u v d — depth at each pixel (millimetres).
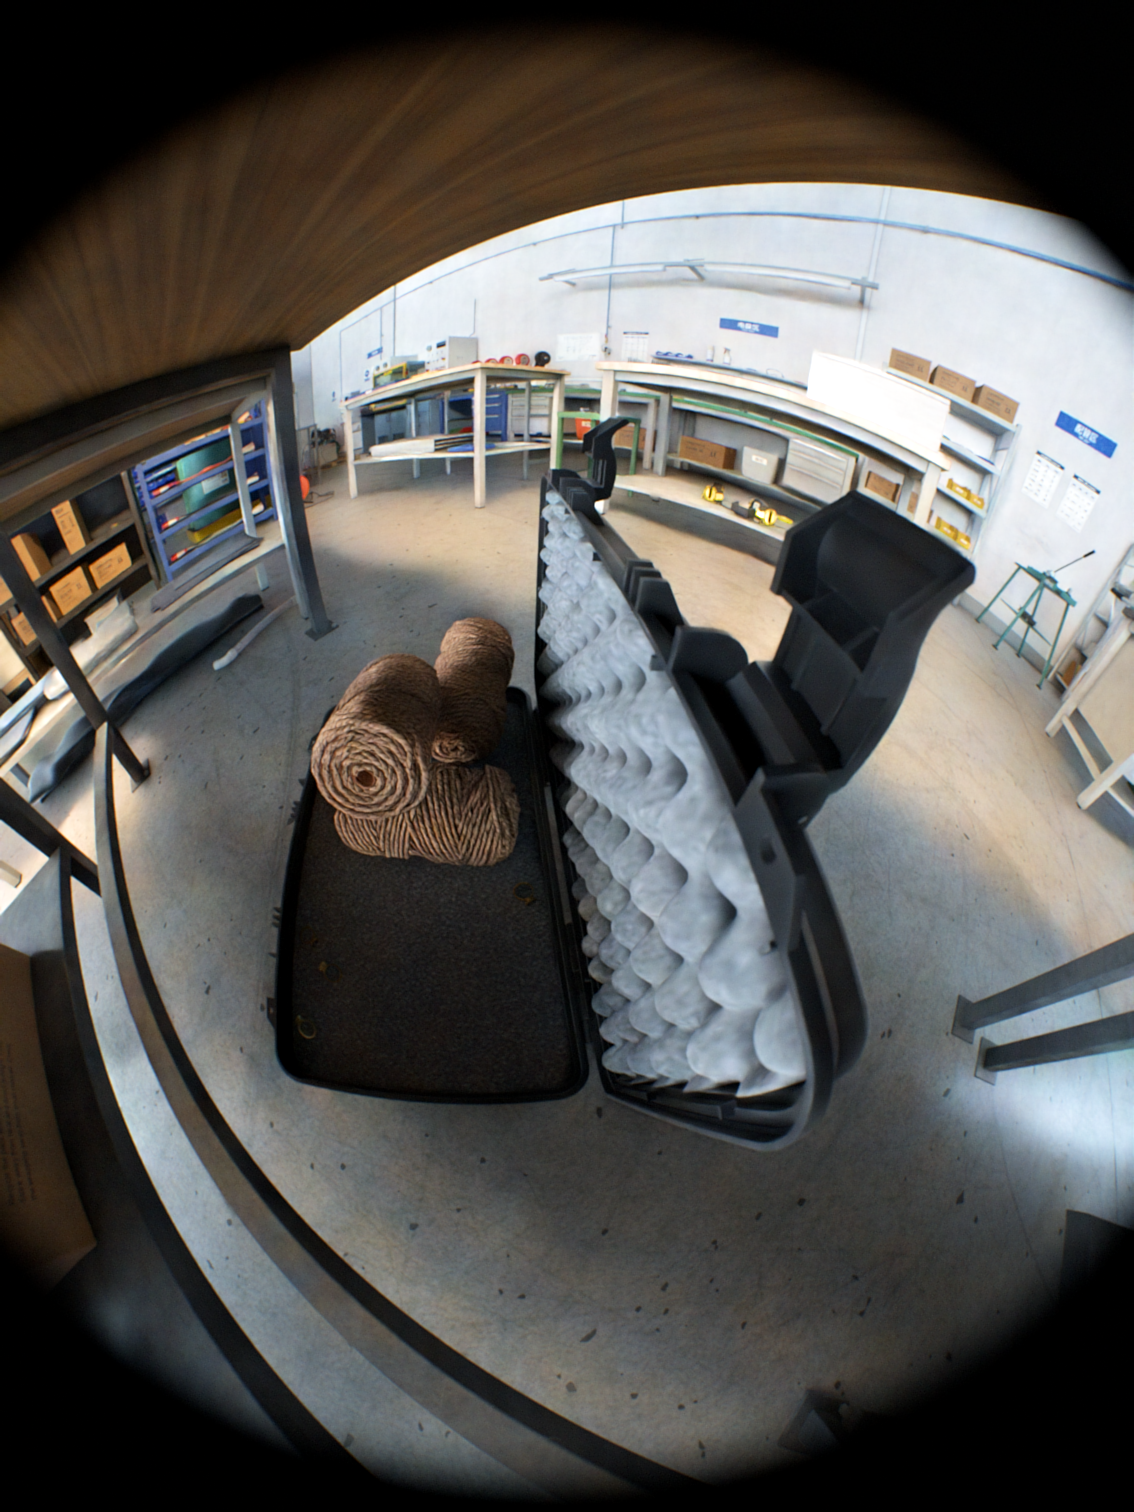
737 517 1298
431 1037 296
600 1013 286
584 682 282
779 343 1697
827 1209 177
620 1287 147
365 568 1229
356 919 366
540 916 386
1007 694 1130
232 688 803
